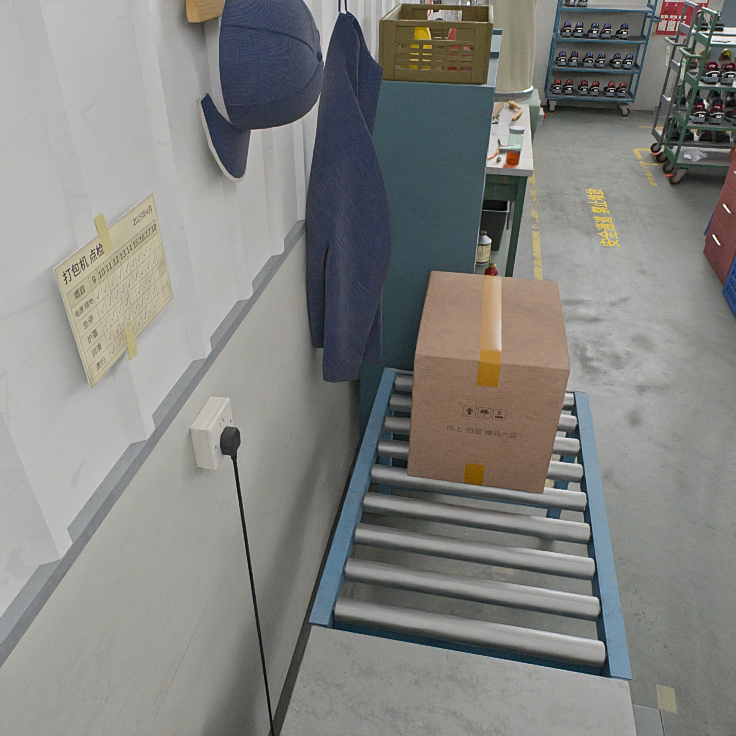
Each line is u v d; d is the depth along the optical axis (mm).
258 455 1343
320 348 1796
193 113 915
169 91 805
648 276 4012
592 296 3783
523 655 1323
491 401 1472
